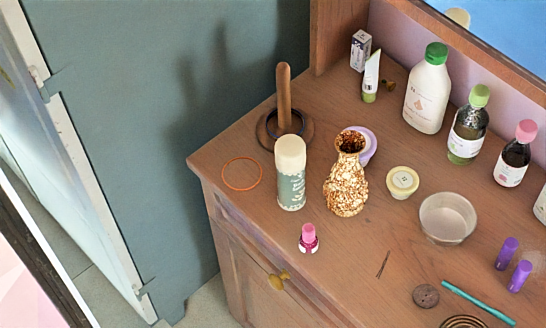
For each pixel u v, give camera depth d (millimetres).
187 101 1287
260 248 1271
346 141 1071
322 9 1194
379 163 1221
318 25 1216
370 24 1352
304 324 1365
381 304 1086
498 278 1102
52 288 719
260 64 1376
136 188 1347
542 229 1144
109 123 1175
